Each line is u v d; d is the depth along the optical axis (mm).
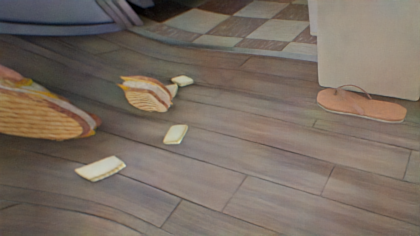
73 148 633
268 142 616
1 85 612
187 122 681
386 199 502
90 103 748
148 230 484
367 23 556
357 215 484
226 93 754
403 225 467
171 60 919
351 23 569
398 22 535
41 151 624
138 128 681
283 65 835
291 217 488
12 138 645
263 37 989
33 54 858
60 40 928
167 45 994
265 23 1084
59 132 631
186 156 604
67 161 606
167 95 700
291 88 750
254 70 826
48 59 854
